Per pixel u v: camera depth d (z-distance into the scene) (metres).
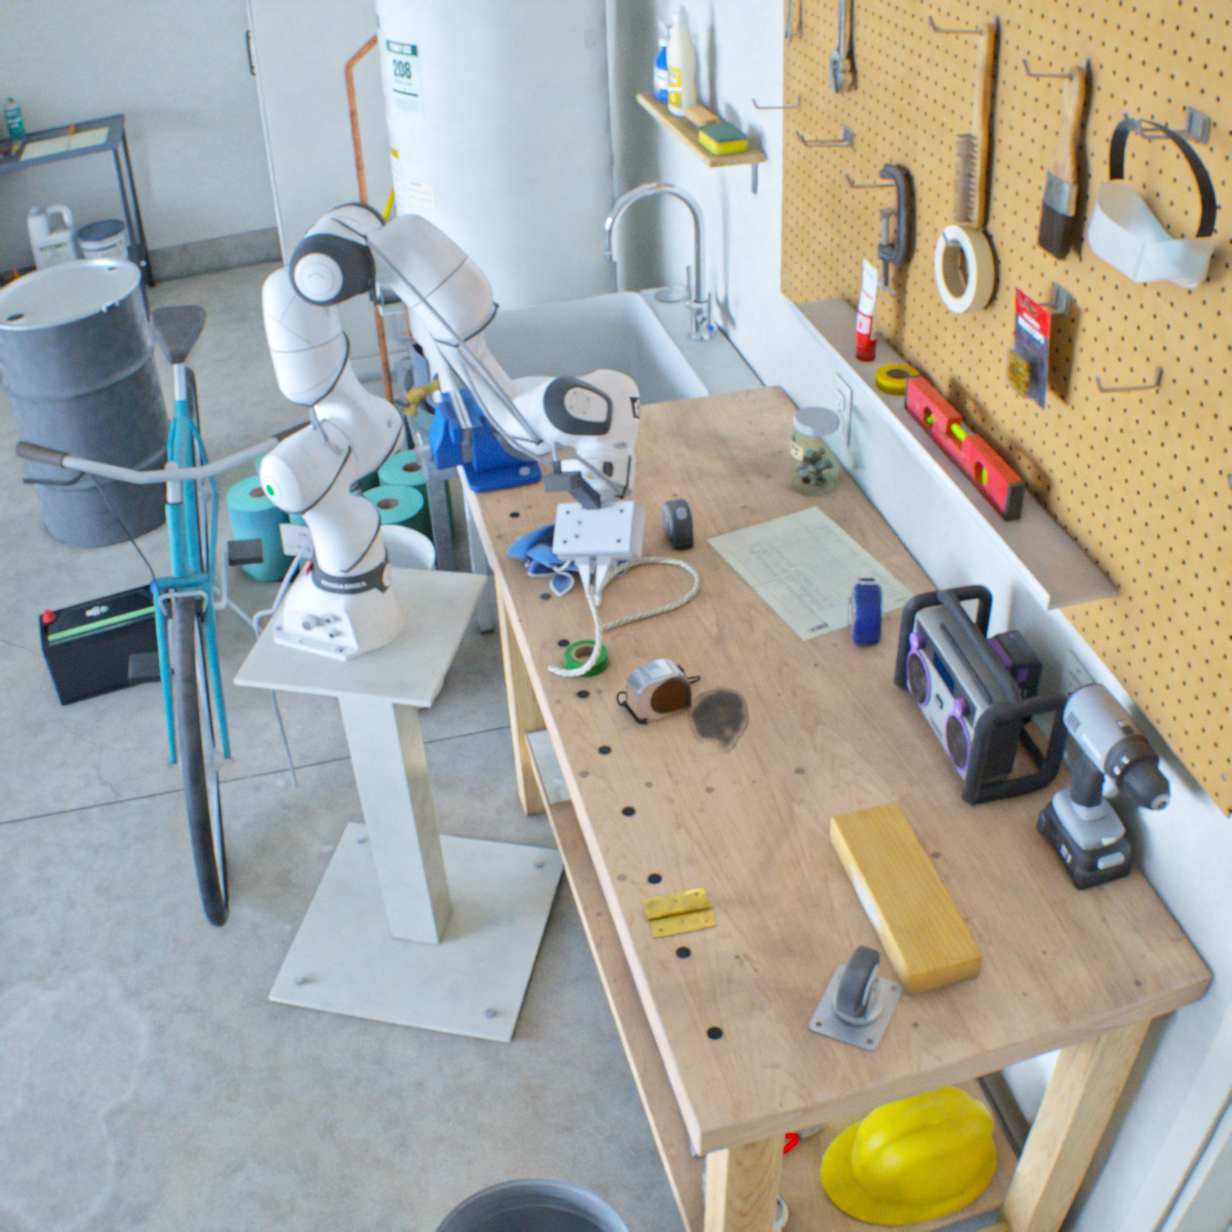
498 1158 2.323
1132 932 1.538
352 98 3.246
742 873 1.653
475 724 3.250
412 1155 2.331
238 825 3.007
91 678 3.353
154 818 3.030
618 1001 2.298
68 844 2.968
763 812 1.733
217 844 2.888
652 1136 2.349
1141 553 1.463
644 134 3.217
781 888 1.631
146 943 2.736
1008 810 1.711
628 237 3.576
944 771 1.775
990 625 1.939
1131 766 1.470
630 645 2.013
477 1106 2.413
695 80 2.747
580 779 1.796
